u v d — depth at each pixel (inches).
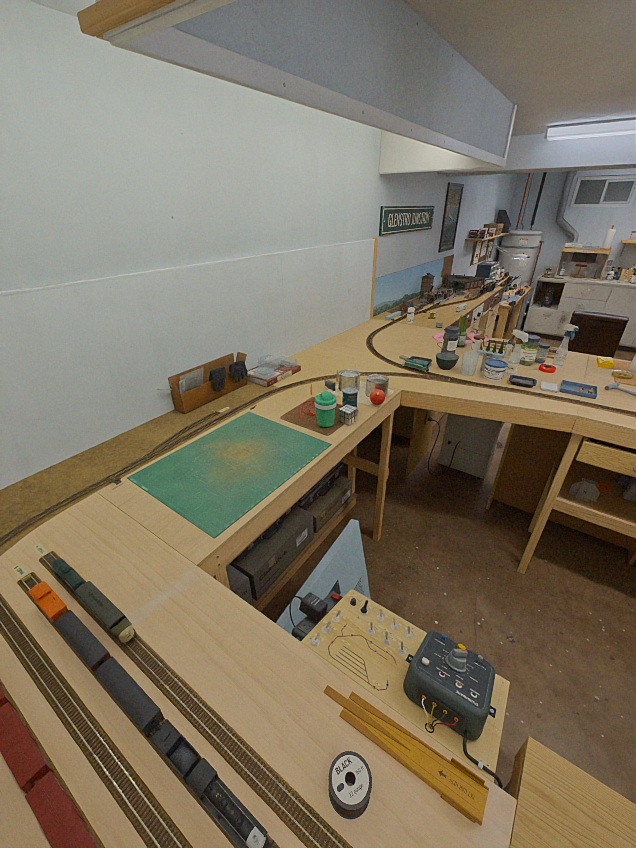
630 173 194.32
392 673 29.20
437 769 23.33
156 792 22.67
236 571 70.84
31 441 48.14
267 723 25.67
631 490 72.25
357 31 33.53
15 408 45.65
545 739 57.78
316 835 20.96
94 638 28.72
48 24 38.96
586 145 104.51
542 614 75.39
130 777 23.06
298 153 72.96
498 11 39.95
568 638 71.20
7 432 45.68
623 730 58.72
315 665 28.89
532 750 24.33
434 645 30.23
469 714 24.69
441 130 53.12
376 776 23.26
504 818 21.64
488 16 41.00
